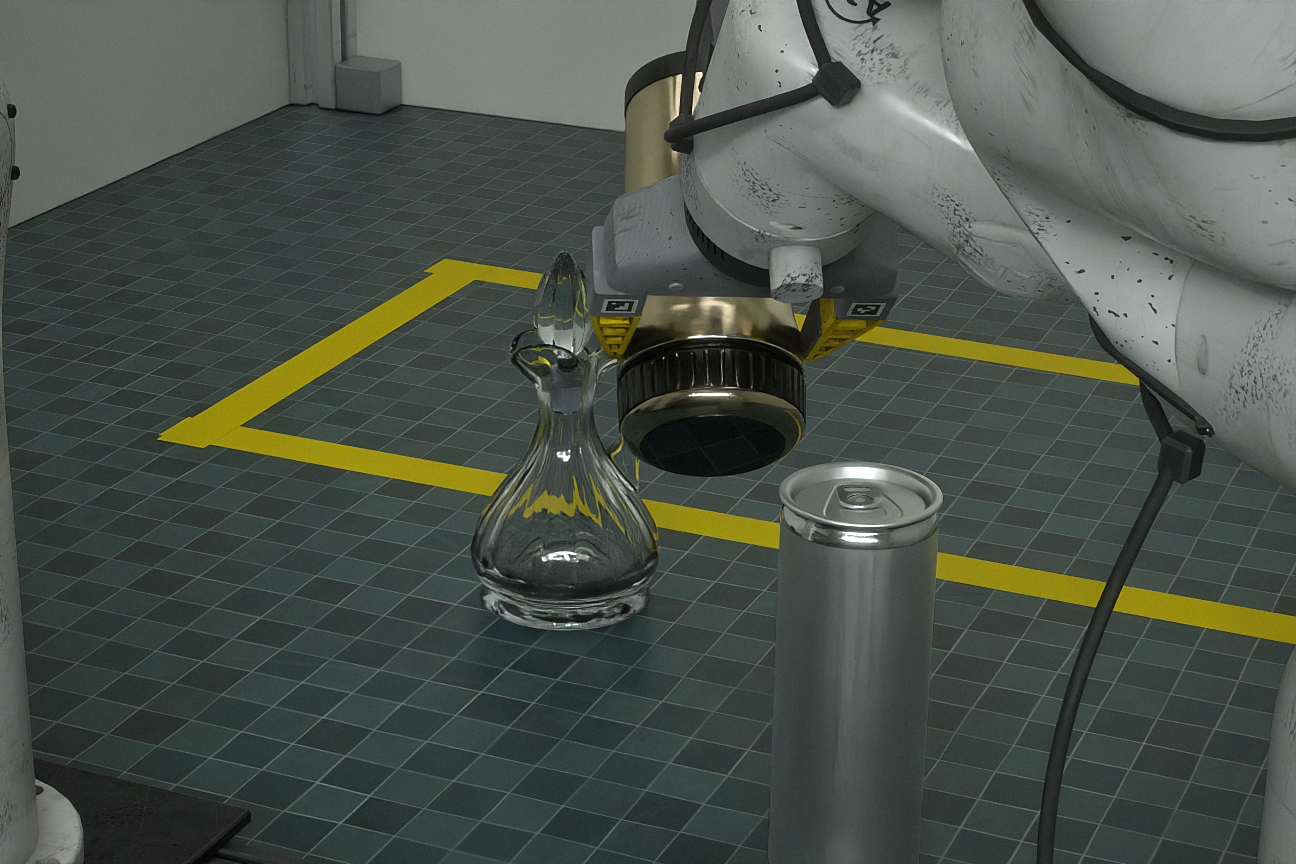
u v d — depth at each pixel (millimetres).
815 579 937
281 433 1419
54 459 1380
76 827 957
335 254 1713
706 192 922
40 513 1314
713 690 1145
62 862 935
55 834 953
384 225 1774
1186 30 548
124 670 1155
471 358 1533
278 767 1076
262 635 1189
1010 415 1460
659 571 1260
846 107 830
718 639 1192
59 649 1173
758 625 1207
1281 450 677
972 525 1317
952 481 1370
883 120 830
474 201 1830
